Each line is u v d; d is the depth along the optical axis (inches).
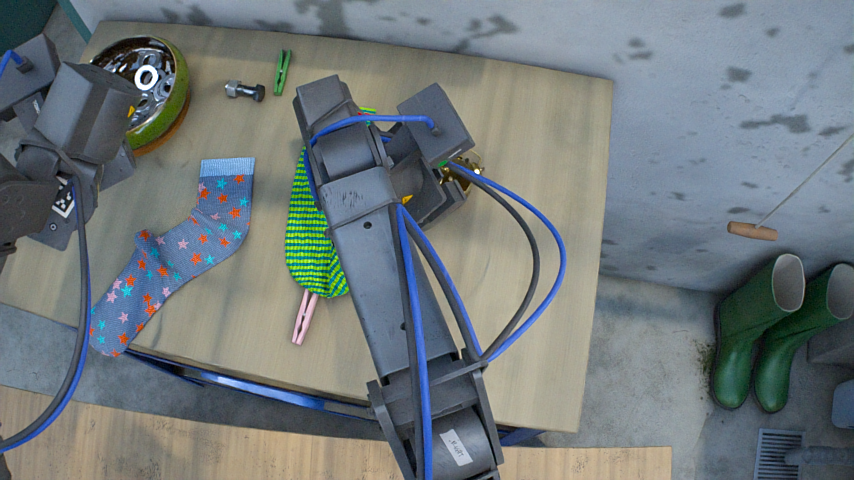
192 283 31.31
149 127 31.74
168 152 33.86
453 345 18.76
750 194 44.64
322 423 61.15
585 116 34.53
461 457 19.25
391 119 22.85
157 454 30.77
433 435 19.38
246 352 30.15
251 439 31.20
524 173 33.35
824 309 51.09
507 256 31.82
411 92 35.00
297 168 33.33
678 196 47.33
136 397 61.61
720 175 43.12
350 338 30.43
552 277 31.45
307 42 36.23
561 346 30.28
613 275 65.95
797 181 41.39
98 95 17.09
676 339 63.88
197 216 31.07
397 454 18.43
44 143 16.68
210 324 30.60
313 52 35.98
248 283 31.33
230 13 35.98
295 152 33.78
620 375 62.70
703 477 58.85
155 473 30.40
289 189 33.05
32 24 75.41
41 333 63.70
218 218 32.27
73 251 31.86
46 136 17.05
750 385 61.89
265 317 30.75
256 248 31.96
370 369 29.93
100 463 30.44
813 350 61.51
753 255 54.65
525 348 30.26
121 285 31.09
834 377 61.95
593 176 33.30
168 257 31.55
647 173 45.09
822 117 34.02
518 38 34.19
